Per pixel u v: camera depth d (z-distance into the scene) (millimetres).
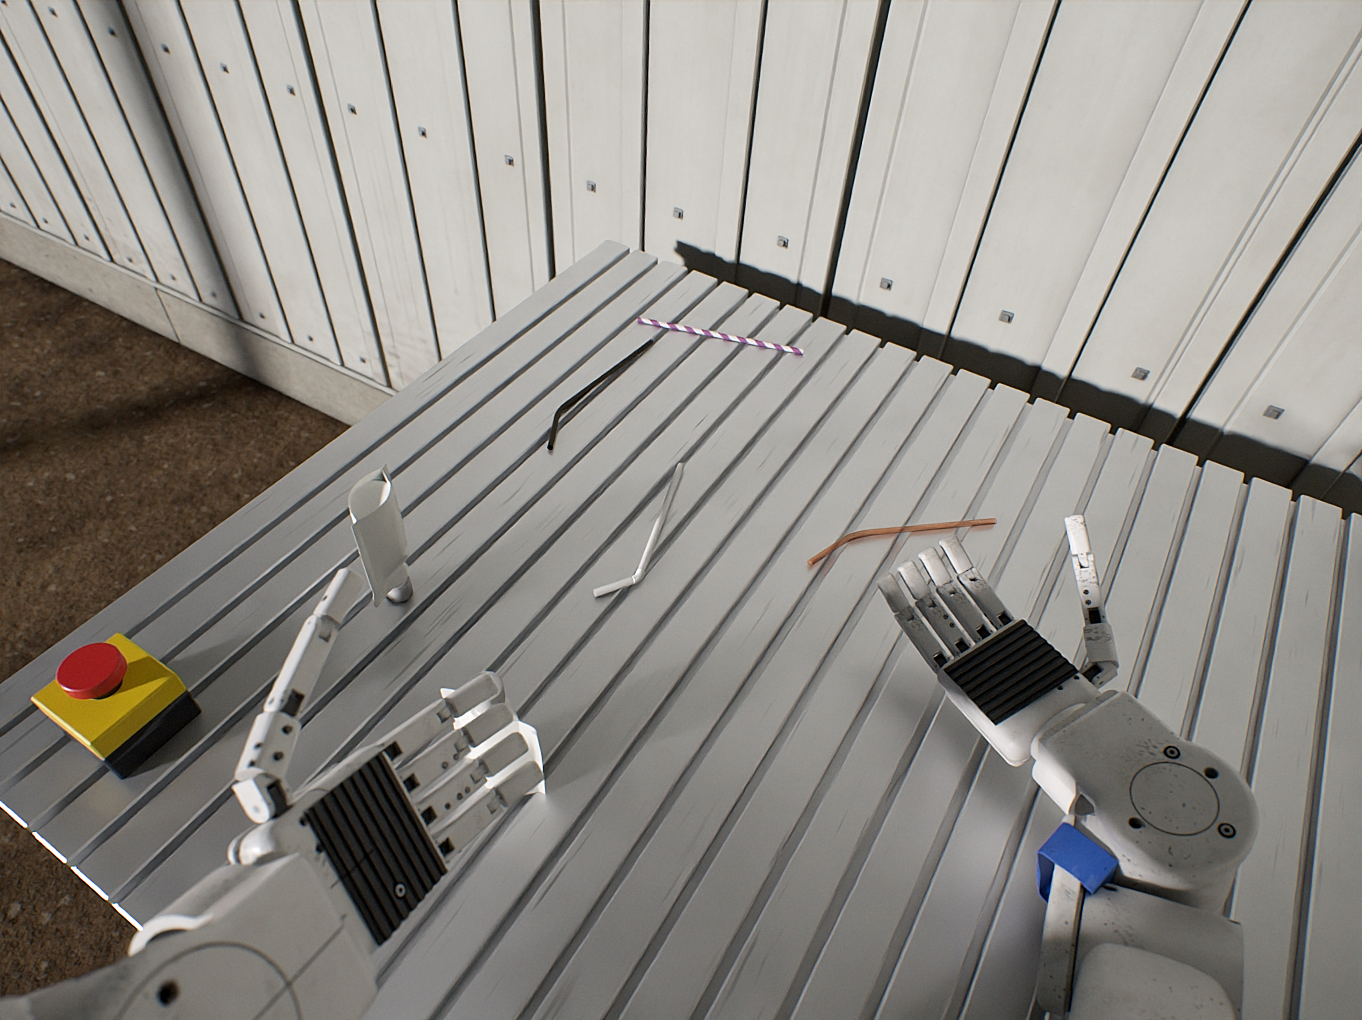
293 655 434
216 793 619
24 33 1714
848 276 1113
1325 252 832
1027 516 851
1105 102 847
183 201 1800
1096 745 534
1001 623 667
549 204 1301
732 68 1010
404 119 1336
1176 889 504
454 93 1245
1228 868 476
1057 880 509
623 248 1143
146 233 1962
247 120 1531
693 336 1015
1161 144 838
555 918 569
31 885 1299
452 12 1160
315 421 2025
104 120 1762
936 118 936
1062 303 992
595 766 643
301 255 1691
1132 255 921
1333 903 593
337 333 1814
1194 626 750
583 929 576
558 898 578
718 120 1069
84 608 1643
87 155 1881
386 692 680
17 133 1964
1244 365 933
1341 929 582
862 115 981
